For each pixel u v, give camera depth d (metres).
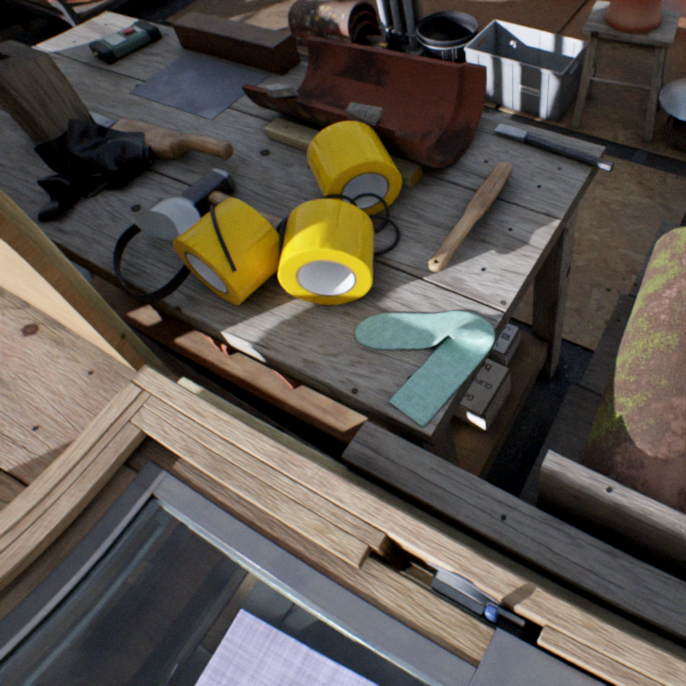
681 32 2.954
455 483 0.686
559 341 1.619
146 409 0.671
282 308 0.856
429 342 0.805
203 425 0.657
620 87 2.377
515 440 1.596
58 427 0.751
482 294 0.862
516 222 0.957
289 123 1.104
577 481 0.642
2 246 0.603
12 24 3.289
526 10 3.146
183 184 1.042
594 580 0.616
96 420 0.661
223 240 0.776
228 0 3.373
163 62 1.327
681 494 0.665
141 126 1.110
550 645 0.511
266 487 0.610
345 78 1.168
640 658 0.500
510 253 0.913
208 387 1.230
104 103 1.229
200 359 1.537
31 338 0.845
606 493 0.633
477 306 0.848
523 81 2.433
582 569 0.623
